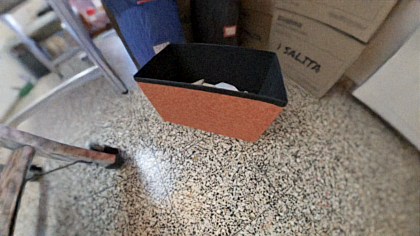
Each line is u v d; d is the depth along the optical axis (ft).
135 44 1.297
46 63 2.333
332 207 0.854
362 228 0.640
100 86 2.287
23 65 2.680
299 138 1.377
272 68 1.169
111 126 1.595
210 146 1.382
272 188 1.065
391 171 0.889
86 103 1.967
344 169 1.064
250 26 2.463
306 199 0.954
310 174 1.100
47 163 1.165
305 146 1.305
